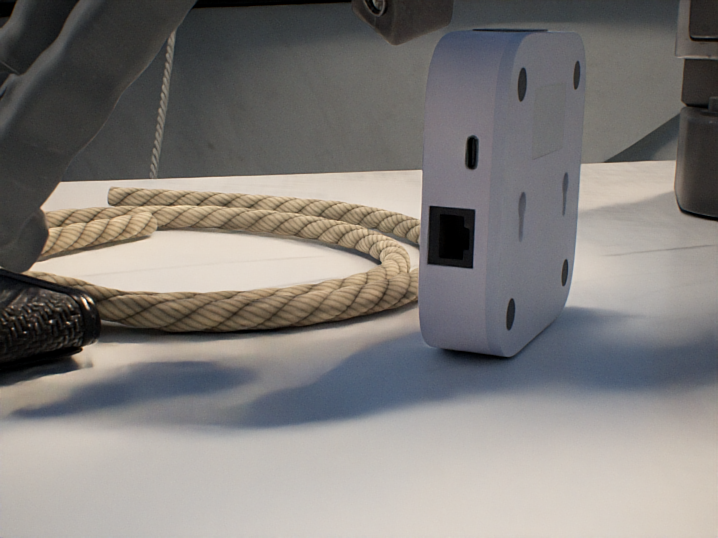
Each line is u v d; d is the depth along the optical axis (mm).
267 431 283
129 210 535
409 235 513
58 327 323
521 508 243
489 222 325
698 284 452
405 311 401
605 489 254
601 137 1675
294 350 352
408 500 245
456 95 323
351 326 380
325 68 1820
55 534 227
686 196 608
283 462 264
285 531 230
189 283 435
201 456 267
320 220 514
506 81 318
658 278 461
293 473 258
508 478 258
